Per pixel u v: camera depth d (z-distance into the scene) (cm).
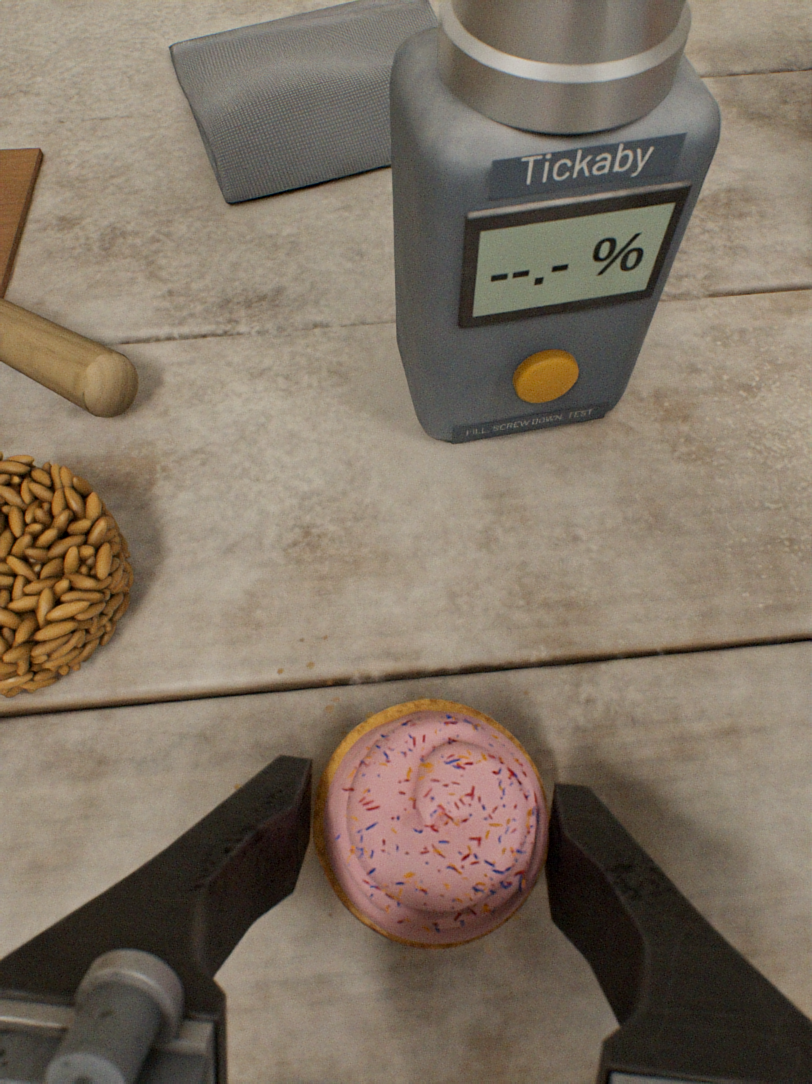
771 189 36.0
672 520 27.4
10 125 39.6
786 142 37.6
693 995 13.3
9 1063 11.7
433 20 41.8
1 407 30.3
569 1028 20.1
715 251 34.0
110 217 35.5
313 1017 20.3
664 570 26.5
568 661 25.6
